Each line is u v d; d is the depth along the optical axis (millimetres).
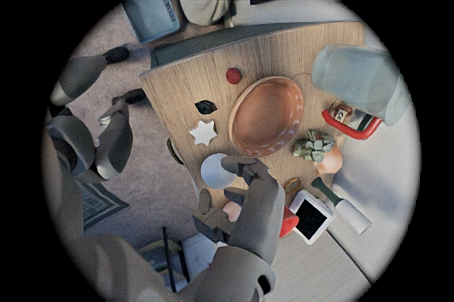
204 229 179
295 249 796
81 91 342
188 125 274
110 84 851
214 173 289
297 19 468
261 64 261
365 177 493
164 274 1417
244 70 257
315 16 406
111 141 445
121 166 457
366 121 315
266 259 130
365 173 487
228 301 92
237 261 115
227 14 815
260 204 152
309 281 679
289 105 322
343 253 724
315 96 346
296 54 273
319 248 771
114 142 449
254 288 103
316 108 368
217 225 168
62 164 261
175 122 262
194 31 868
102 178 415
